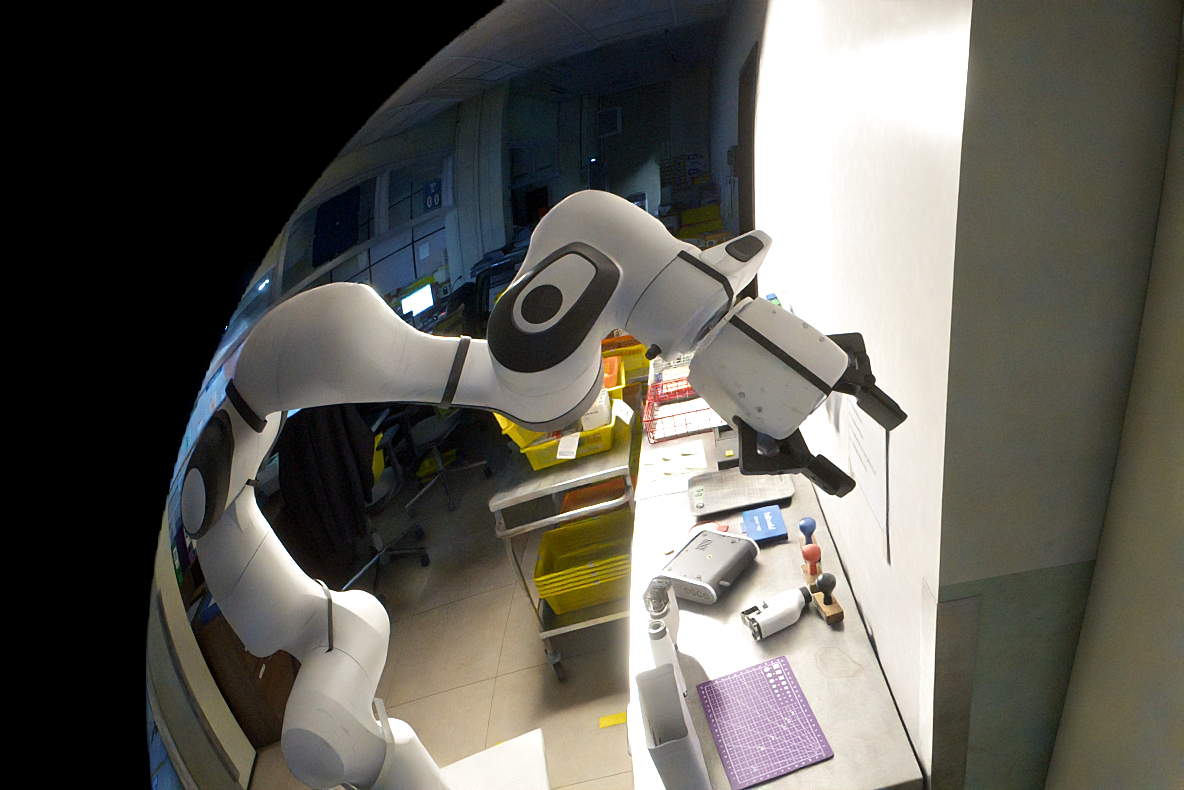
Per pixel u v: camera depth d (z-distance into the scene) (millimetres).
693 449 1486
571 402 463
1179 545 556
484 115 3087
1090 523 664
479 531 2801
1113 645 706
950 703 780
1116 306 499
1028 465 590
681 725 876
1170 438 528
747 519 1258
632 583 1136
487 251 4313
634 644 1029
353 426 1756
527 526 1623
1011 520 628
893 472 725
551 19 1359
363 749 492
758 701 959
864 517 932
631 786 1886
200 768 1259
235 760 1464
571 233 364
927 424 576
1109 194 421
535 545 2712
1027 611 721
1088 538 678
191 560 1155
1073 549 681
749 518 1261
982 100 340
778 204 1241
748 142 2226
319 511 1797
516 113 4576
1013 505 616
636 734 905
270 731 1710
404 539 2771
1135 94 357
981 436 552
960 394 517
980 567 656
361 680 498
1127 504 617
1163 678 628
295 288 1471
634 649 1021
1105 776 788
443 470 2992
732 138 2643
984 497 598
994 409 537
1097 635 735
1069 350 518
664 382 1627
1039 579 695
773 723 934
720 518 1285
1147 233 455
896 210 519
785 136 1025
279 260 1056
